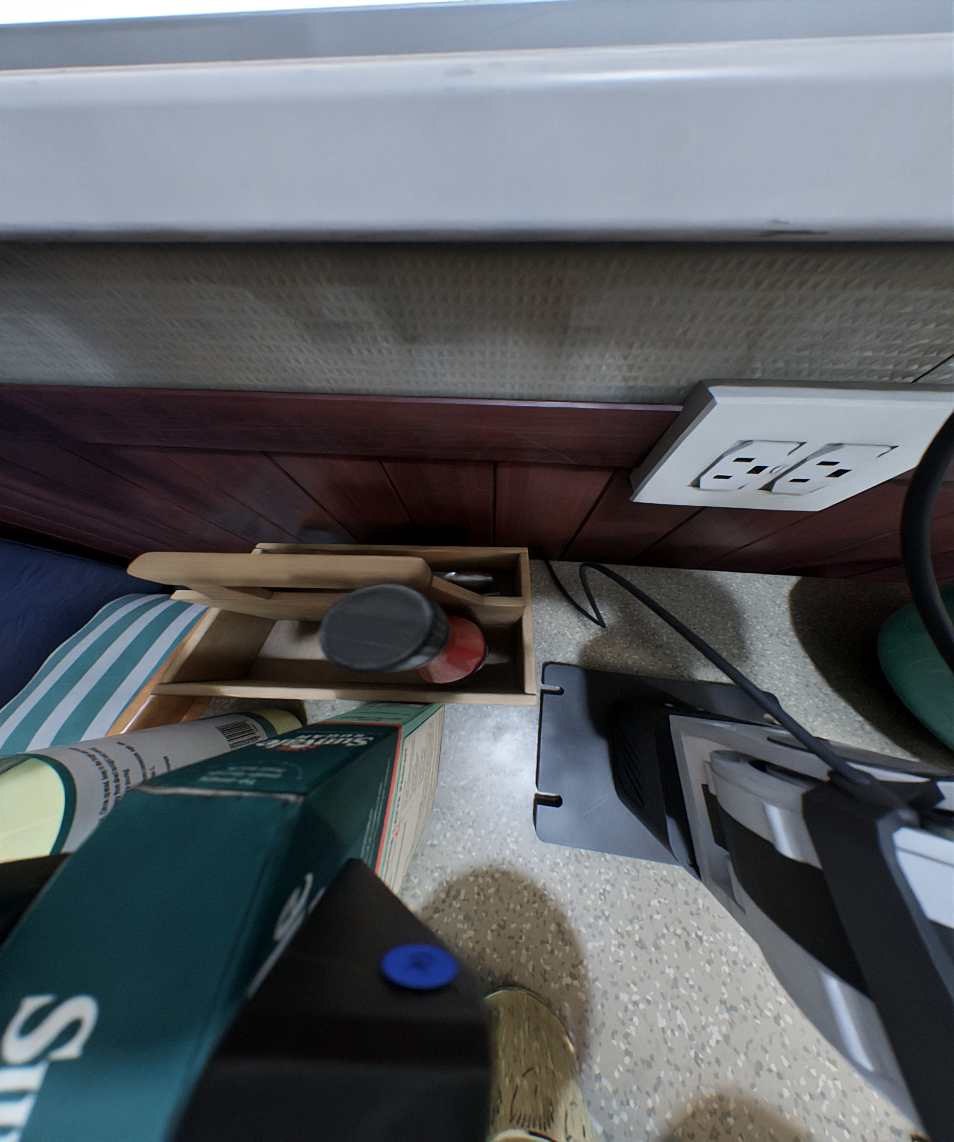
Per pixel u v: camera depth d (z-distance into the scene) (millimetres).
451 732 190
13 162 57
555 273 88
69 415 159
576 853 154
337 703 201
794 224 57
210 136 52
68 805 83
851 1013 51
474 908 142
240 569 101
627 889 146
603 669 214
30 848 90
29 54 80
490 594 230
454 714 196
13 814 96
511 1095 94
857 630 232
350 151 53
